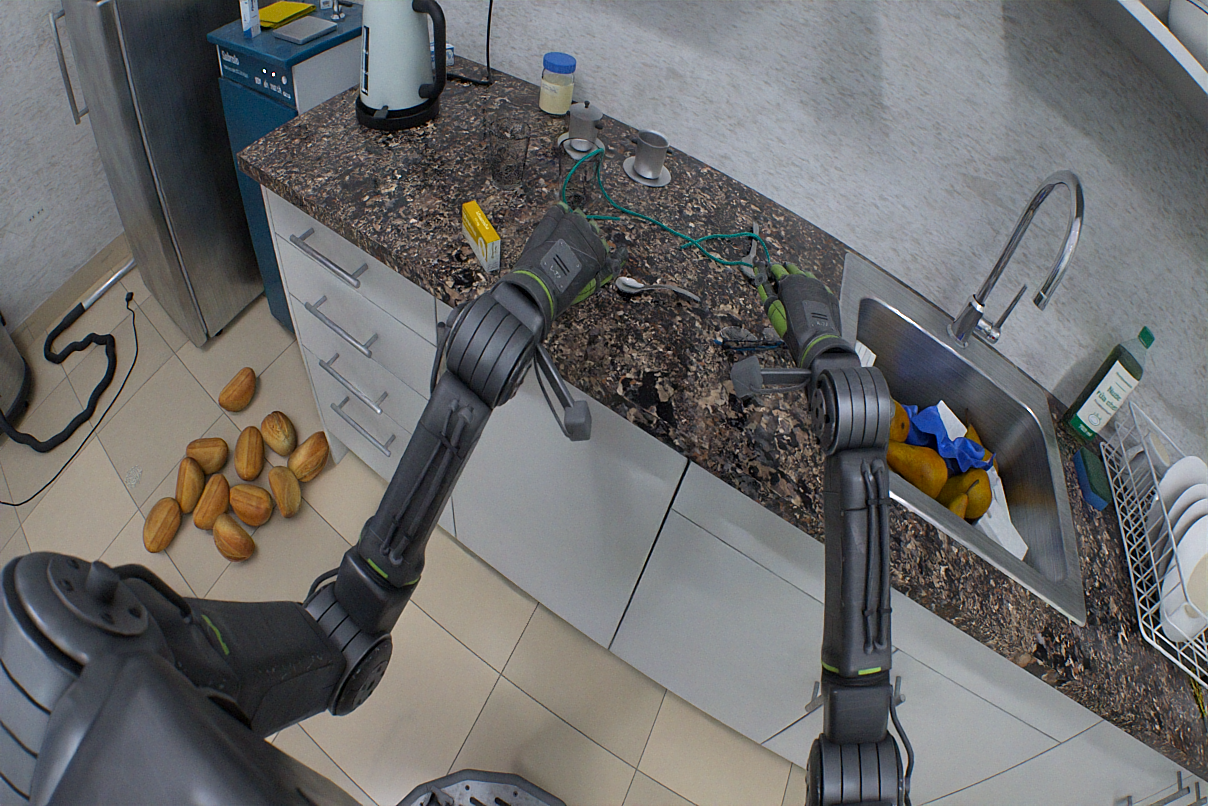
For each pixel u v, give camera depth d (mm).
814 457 623
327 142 832
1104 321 734
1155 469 655
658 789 1110
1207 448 672
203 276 1406
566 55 992
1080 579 584
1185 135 491
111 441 1236
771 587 741
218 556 1168
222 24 1115
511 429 846
